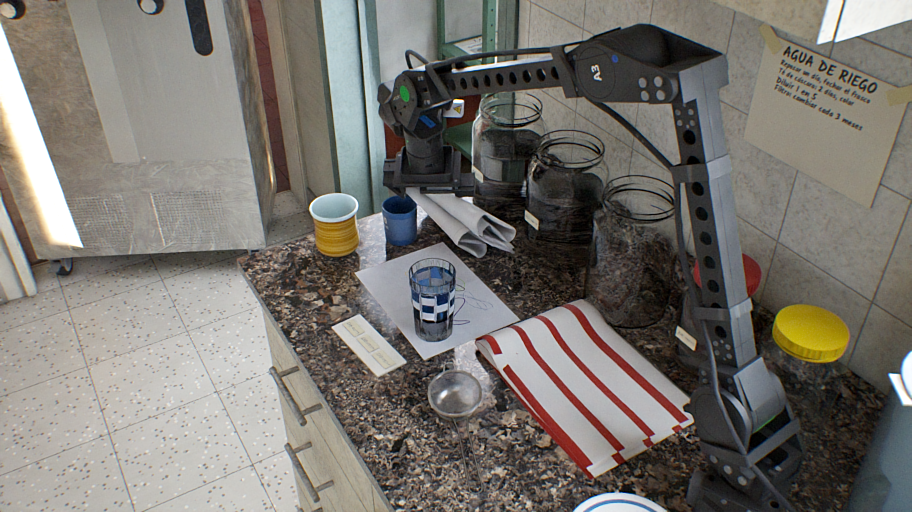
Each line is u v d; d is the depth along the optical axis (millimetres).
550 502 987
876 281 1000
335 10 2345
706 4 1097
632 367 1160
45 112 2370
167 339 2525
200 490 2073
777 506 907
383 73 2960
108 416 2275
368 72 2493
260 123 2724
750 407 868
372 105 2576
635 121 1300
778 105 1043
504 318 1255
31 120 2382
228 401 2315
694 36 1134
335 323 1251
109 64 2298
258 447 2182
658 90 786
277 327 1260
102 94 2350
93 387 2365
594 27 1315
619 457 1036
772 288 1155
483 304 1282
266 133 2836
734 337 866
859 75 931
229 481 2094
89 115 2386
